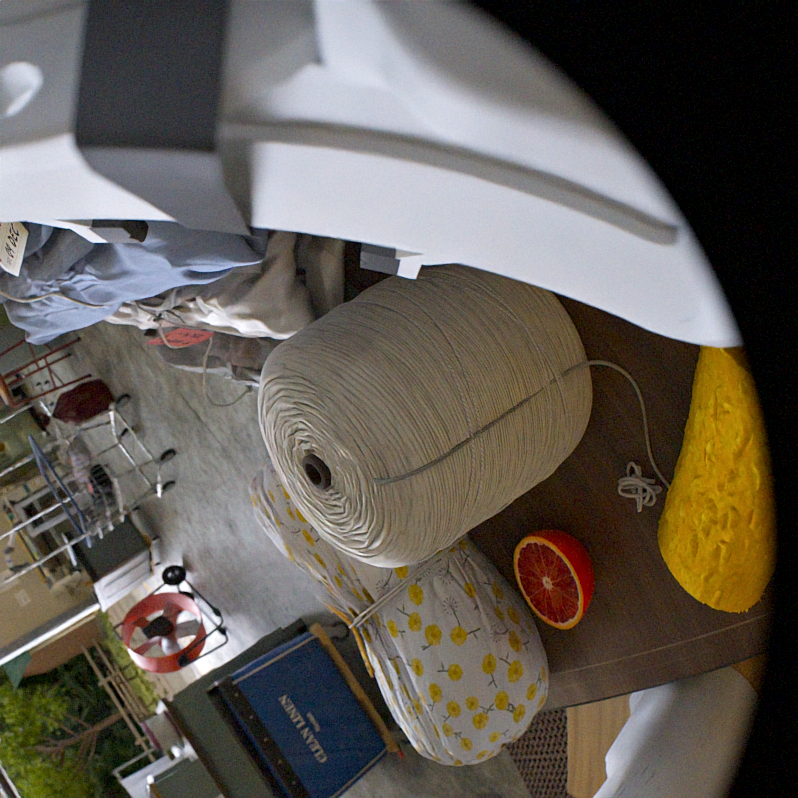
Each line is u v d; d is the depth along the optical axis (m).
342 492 0.285
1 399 8.001
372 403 0.239
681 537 0.179
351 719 2.390
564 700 0.409
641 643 0.296
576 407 0.251
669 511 0.190
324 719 2.396
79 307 0.411
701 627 0.232
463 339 0.237
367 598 0.441
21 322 0.500
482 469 0.243
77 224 0.131
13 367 4.524
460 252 0.073
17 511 6.803
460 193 0.053
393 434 0.237
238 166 0.065
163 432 3.538
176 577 4.870
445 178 0.051
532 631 0.376
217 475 3.118
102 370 3.962
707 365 0.133
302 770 2.314
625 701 0.369
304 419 0.281
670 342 0.187
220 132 0.057
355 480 0.267
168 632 4.677
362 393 0.242
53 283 0.385
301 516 0.453
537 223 0.052
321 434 0.272
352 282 0.424
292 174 0.064
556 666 0.407
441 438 0.233
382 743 2.355
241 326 0.372
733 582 0.150
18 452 7.545
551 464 0.273
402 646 0.421
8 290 0.463
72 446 3.645
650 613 0.280
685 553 0.177
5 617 7.468
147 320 0.500
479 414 0.235
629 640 0.308
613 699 0.386
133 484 4.986
